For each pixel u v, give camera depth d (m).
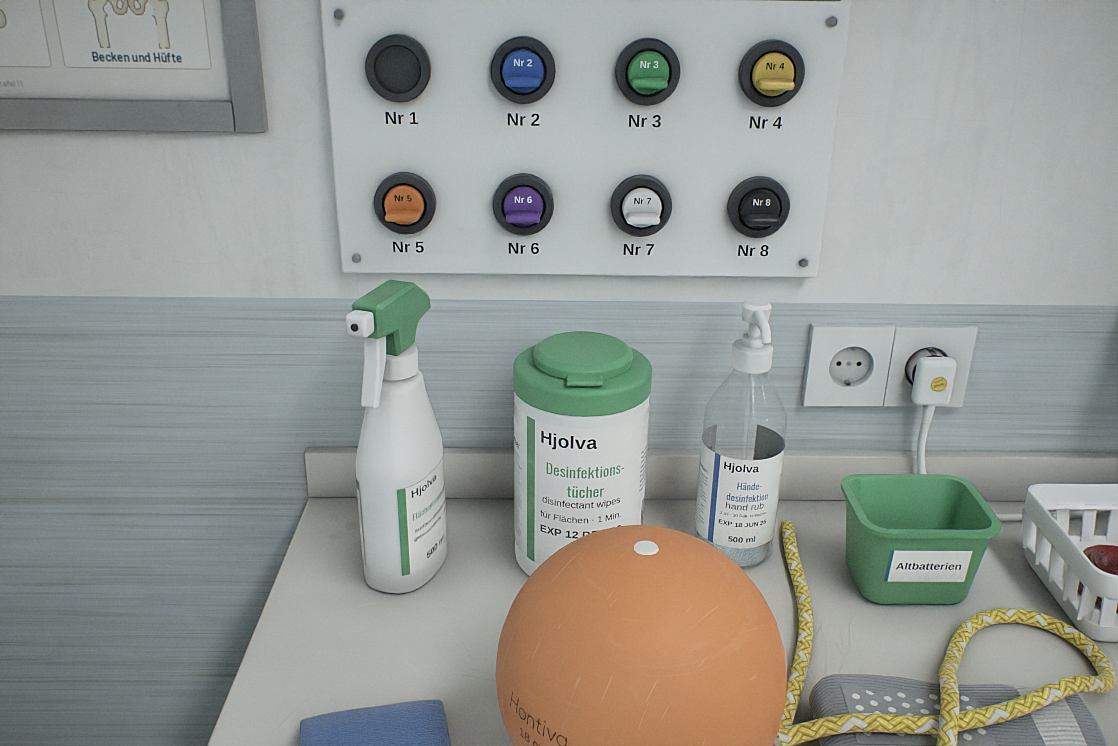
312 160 0.863
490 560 0.891
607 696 0.545
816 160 0.849
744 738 0.560
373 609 0.826
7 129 0.838
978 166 0.873
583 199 0.860
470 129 0.834
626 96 0.815
